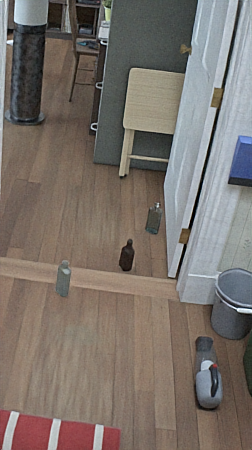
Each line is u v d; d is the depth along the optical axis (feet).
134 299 8.312
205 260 7.890
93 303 8.204
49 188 11.105
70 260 9.104
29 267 8.874
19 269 8.817
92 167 11.968
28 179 11.378
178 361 7.205
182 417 6.374
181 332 7.701
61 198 10.797
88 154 12.496
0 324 7.728
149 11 10.423
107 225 10.053
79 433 6.141
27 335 7.563
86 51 14.492
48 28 20.817
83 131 13.558
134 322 7.868
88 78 16.971
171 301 8.295
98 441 6.045
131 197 10.953
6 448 5.920
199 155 7.695
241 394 6.680
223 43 6.907
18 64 13.132
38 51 12.955
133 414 6.419
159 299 8.327
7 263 8.935
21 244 9.429
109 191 11.117
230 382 6.866
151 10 10.407
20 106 13.591
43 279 8.637
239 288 7.905
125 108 10.978
